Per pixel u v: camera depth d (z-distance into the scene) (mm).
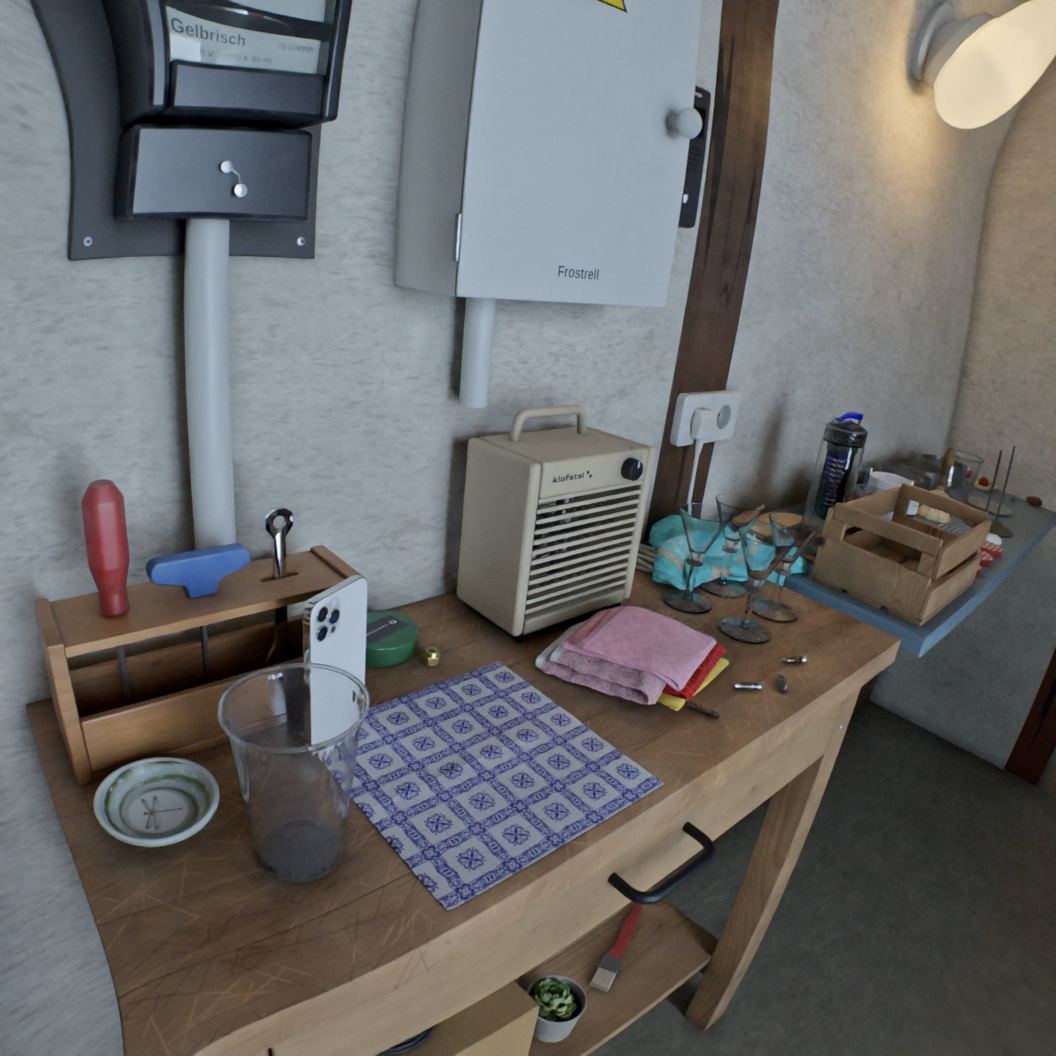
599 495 905
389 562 826
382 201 672
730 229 1025
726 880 1573
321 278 660
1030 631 1883
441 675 728
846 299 1327
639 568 1029
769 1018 1208
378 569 819
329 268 662
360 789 563
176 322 589
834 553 1051
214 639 638
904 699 2247
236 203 518
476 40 558
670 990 1083
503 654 777
